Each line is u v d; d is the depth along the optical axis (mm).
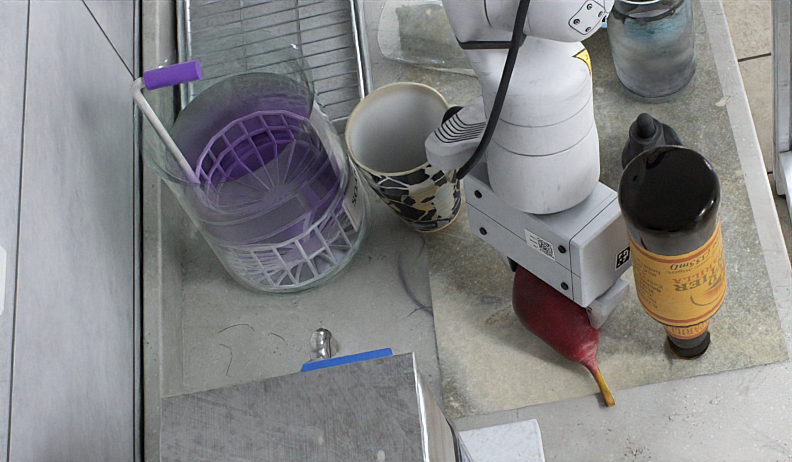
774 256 1108
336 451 768
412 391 775
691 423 1060
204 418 794
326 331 901
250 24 1327
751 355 1073
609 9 851
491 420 1095
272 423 784
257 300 1190
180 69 1015
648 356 1090
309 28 1291
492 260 1158
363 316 1162
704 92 1190
